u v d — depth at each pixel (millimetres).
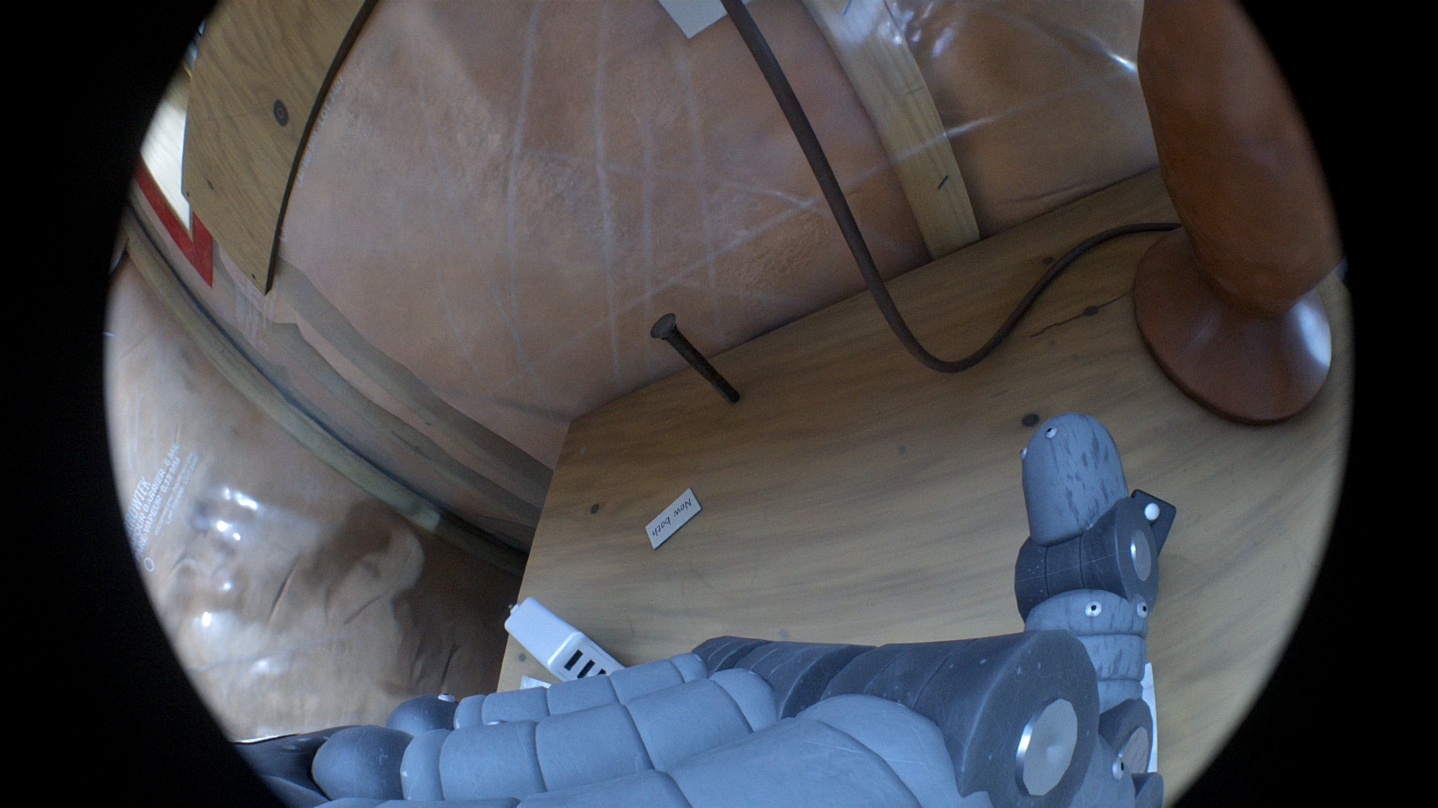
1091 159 202
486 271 331
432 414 474
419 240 300
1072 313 178
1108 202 195
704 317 366
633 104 232
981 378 194
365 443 576
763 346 312
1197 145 65
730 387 286
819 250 303
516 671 238
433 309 349
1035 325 190
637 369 424
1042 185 226
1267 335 77
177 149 201
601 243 323
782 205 281
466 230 293
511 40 201
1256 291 72
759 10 196
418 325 359
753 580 199
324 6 128
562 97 233
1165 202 164
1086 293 178
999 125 208
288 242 282
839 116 235
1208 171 66
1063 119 189
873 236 291
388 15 163
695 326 378
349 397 479
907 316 249
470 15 183
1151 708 61
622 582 244
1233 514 77
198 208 214
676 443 300
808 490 216
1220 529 79
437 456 584
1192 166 73
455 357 392
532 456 560
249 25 108
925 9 175
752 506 229
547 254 324
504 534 784
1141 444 123
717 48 207
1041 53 164
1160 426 120
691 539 238
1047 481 58
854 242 122
